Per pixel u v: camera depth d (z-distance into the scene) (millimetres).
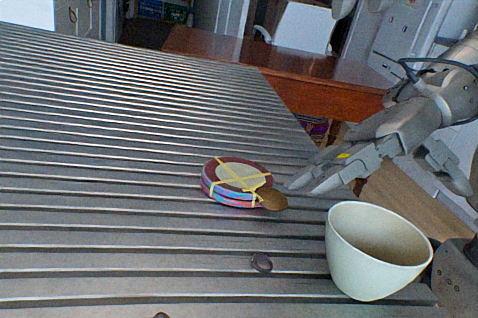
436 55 2541
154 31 5418
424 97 418
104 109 676
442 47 2500
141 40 4772
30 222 394
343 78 1671
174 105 766
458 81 419
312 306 370
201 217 465
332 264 380
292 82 1594
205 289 360
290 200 533
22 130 562
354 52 3590
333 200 558
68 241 380
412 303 415
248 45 1907
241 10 2625
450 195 2316
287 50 2008
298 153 682
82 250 380
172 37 1687
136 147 577
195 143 631
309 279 401
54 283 334
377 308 387
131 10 5890
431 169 436
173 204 467
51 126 581
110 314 318
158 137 623
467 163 2224
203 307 342
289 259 422
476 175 574
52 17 1743
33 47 897
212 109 797
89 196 458
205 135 668
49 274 348
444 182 448
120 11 4205
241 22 2646
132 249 391
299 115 2763
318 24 2891
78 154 529
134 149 574
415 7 2685
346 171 363
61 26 1925
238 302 367
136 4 6179
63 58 875
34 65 795
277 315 351
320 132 2750
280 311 356
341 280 379
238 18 2684
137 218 430
